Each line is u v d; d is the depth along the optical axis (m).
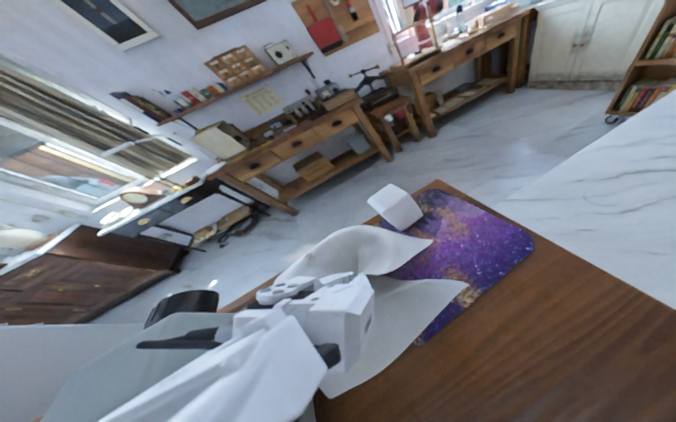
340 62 1.892
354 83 2.067
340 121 1.703
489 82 2.441
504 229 0.247
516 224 0.250
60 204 1.623
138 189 1.660
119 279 1.834
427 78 1.823
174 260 2.134
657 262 0.331
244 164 1.578
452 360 0.178
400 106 1.997
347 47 1.842
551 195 0.488
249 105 1.779
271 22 1.519
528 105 2.135
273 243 1.916
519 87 2.483
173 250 2.219
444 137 2.256
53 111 1.275
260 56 1.611
